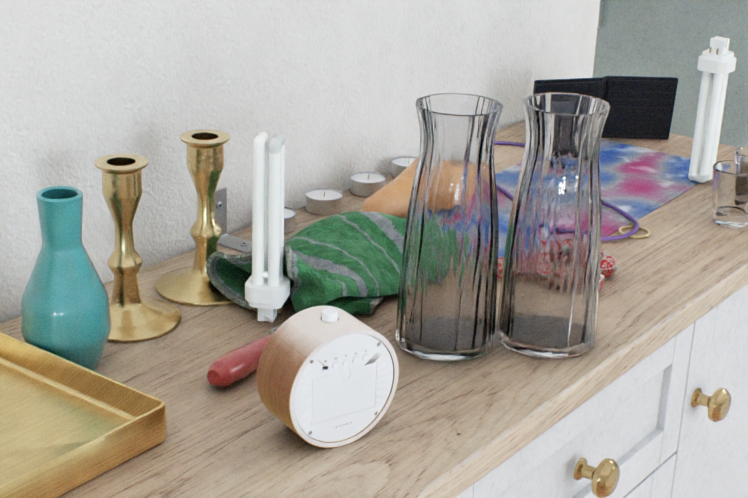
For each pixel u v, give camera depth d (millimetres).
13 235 1128
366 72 1467
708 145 1506
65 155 1152
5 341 1038
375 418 968
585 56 1866
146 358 1074
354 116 1470
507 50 1695
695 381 1311
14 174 1113
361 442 962
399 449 955
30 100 1107
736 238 1372
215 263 1185
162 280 1208
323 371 926
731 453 1485
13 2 1069
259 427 977
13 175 1112
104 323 1036
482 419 1000
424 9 1526
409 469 930
